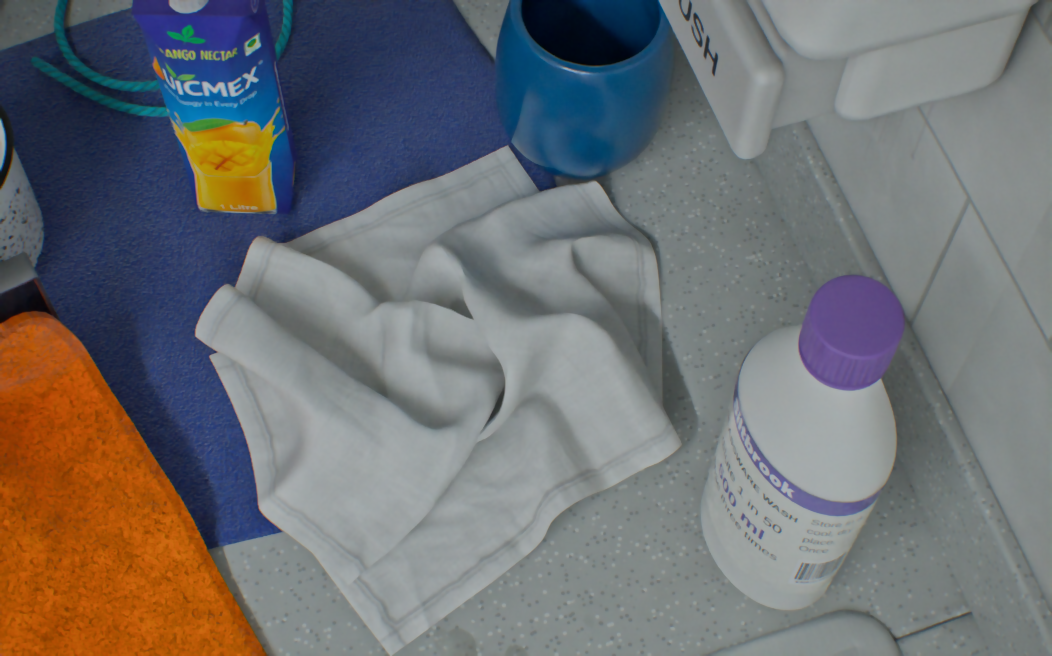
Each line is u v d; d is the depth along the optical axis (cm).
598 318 72.8
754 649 69.0
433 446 70.2
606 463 73.2
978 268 62.2
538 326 71.3
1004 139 57.3
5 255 73.6
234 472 72.6
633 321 76.5
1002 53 53.6
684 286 77.7
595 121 74.1
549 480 71.1
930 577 71.1
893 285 70.6
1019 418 62.3
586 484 71.8
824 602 70.5
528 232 77.6
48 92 82.2
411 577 70.5
